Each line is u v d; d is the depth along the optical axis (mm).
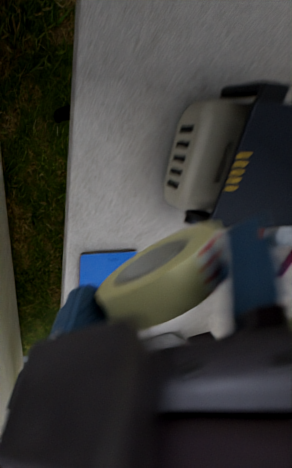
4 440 51
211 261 83
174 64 236
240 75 244
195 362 54
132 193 335
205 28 215
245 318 56
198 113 226
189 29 215
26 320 1299
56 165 794
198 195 273
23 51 576
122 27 213
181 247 102
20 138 730
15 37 555
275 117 169
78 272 424
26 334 1376
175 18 209
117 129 279
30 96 656
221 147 238
